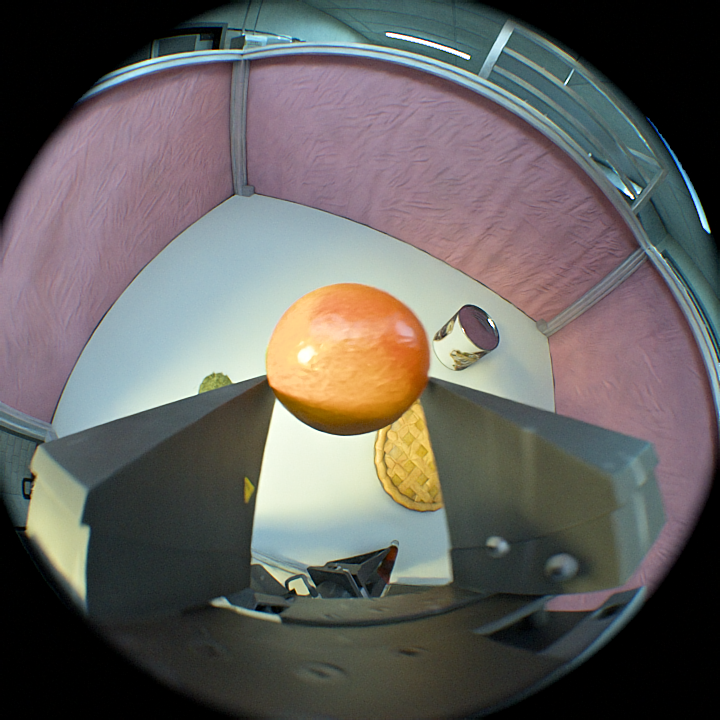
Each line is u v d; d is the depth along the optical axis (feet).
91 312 1.054
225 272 1.677
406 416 1.390
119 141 0.445
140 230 1.238
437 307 2.024
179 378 1.252
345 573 0.630
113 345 1.167
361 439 1.385
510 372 1.930
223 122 1.235
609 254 1.190
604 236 1.105
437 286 2.158
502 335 2.118
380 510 1.215
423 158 1.482
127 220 1.038
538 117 0.608
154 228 1.392
